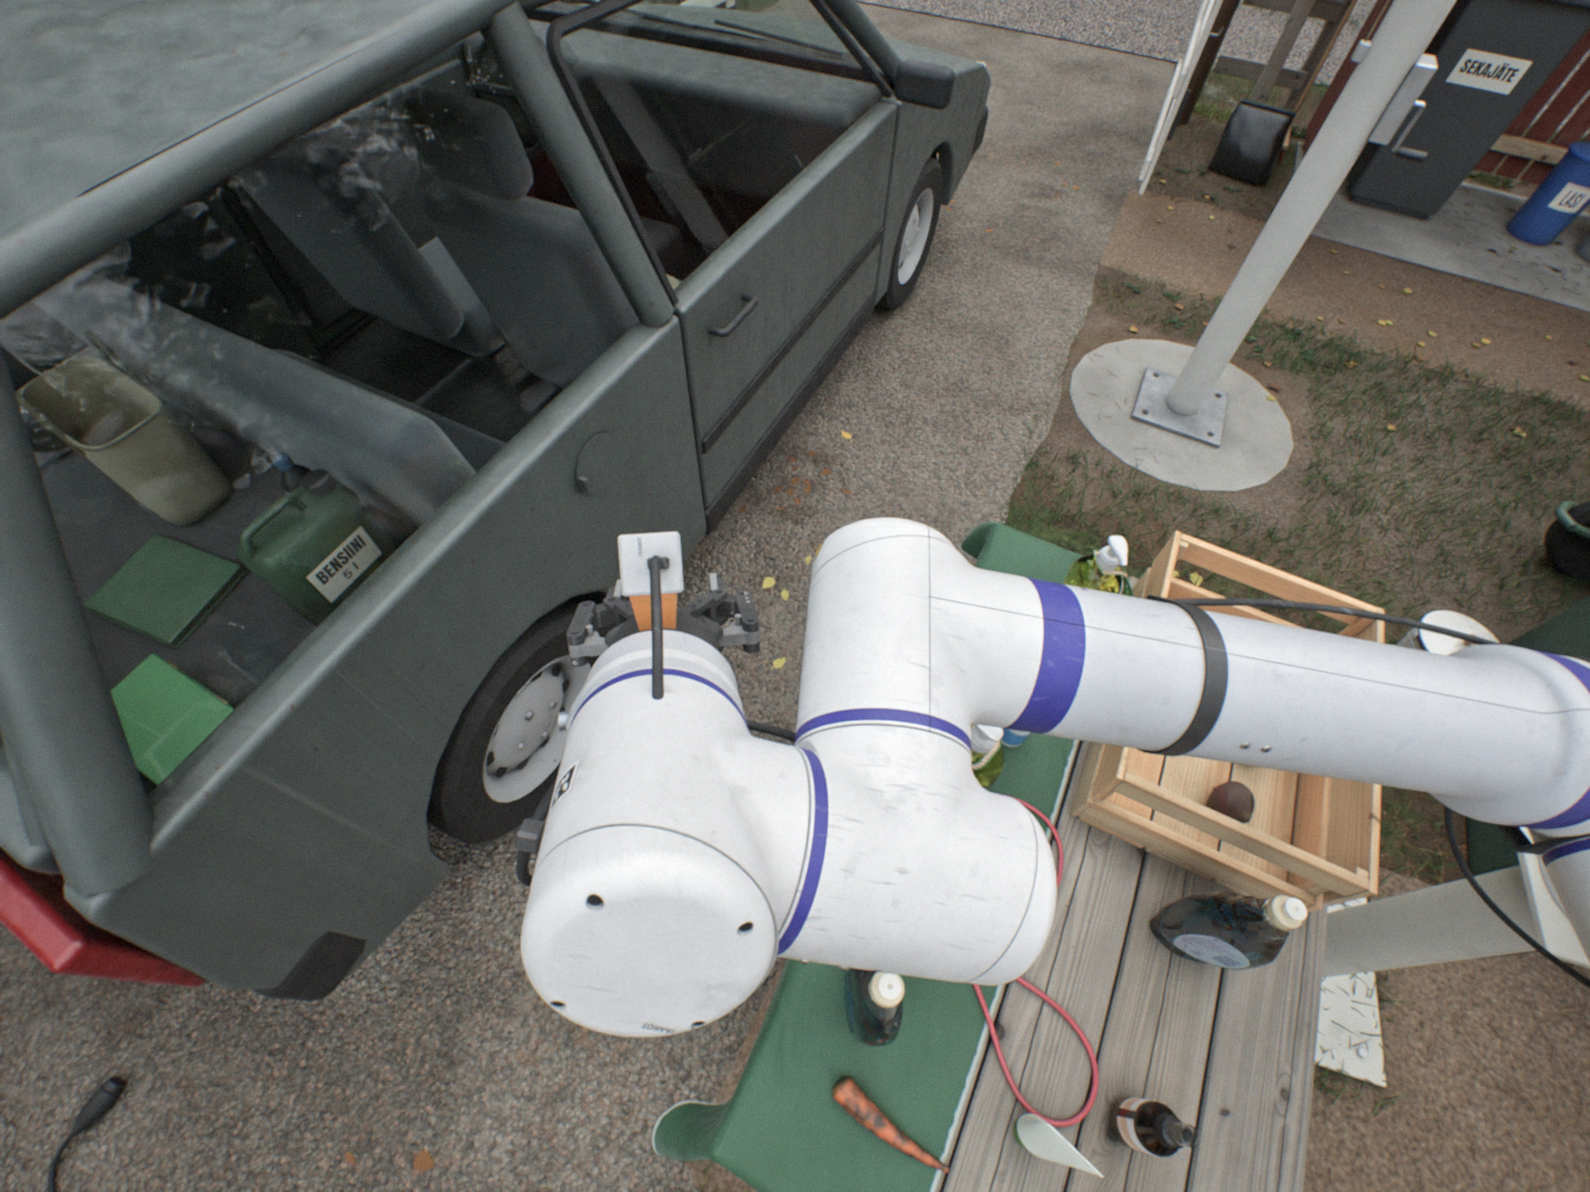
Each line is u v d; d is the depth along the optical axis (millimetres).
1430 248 3227
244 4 831
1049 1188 703
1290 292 2983
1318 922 850
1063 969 823
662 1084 1378
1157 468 2356
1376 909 1210
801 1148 723
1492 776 425
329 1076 1373
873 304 2431
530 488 1122
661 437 1449
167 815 764
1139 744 425
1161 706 402
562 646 1455
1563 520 1985
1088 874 886
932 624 387
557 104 1008
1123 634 403
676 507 1647
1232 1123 734
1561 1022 1422
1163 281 3010
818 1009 799
